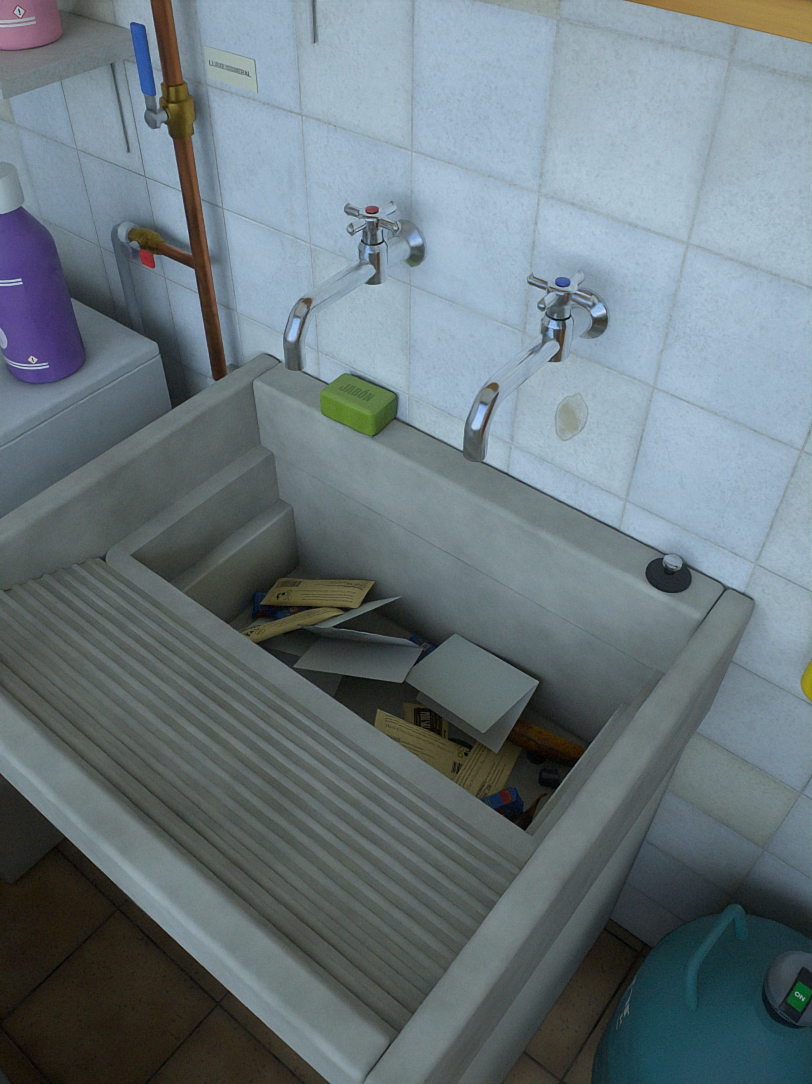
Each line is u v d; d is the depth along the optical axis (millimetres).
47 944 1512
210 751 881
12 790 1456
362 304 1068
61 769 789
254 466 1245
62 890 1578
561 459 1007
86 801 768
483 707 1120
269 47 931
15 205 1056
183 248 1231
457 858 836
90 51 989
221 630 1040
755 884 1228
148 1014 1437
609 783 786
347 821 844
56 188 1349
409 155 899
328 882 775
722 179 715
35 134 1302
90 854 805
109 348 1261
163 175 1167
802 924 1212
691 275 780
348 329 1110
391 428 1126
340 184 980
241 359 1295
